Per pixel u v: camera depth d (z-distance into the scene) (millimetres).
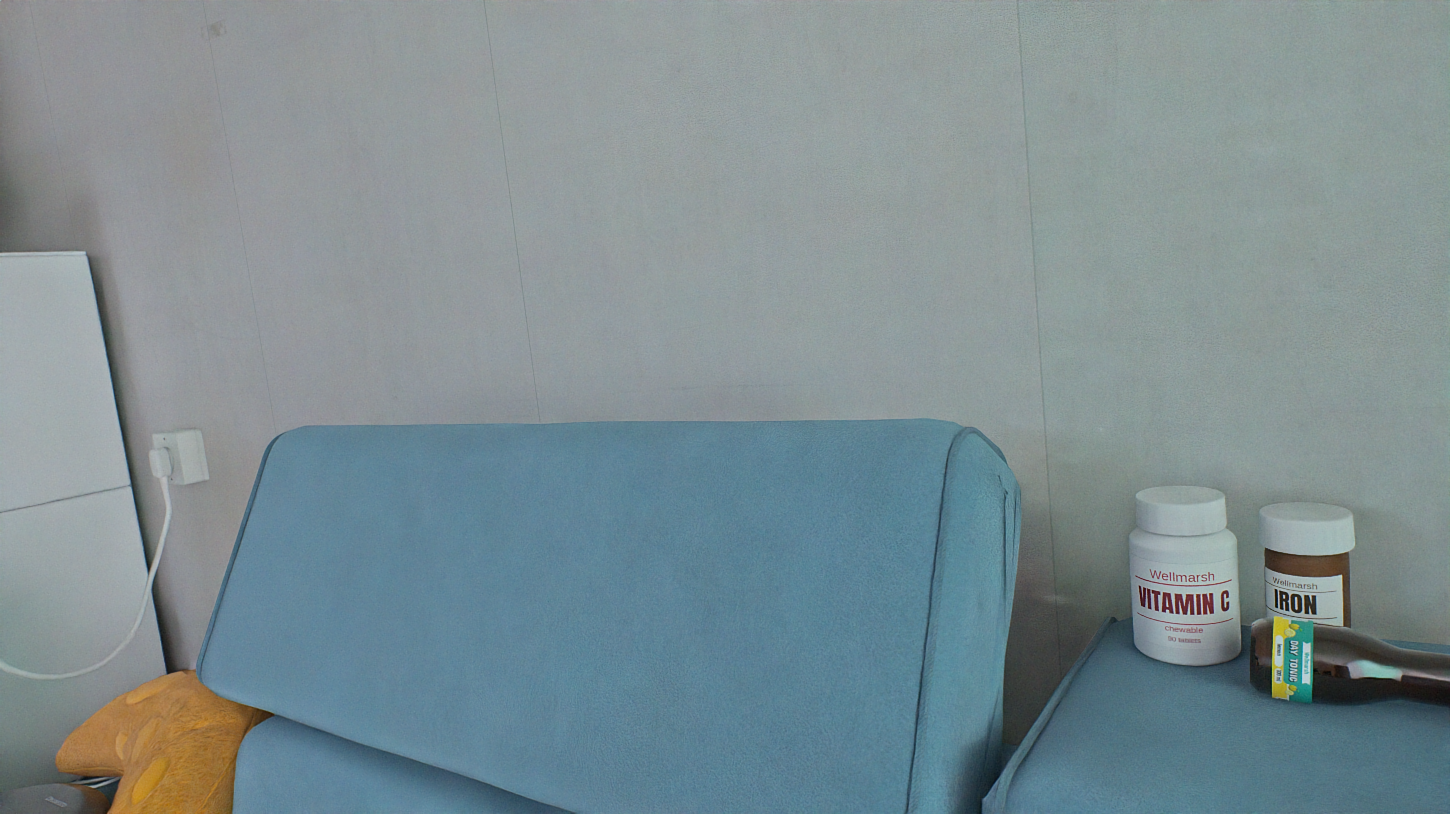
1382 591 603
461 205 1045
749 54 804
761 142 812
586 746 618
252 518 945
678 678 594
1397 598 599
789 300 822
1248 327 622
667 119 865
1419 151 556
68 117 1564
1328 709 484
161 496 1596
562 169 949
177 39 1328
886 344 775
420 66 1046
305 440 942
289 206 1237
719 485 625
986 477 550
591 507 685
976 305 726
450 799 725
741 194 832
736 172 831
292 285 1263
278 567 890
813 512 578
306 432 957
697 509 629
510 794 716
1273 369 618
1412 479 584
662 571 629
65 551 1499
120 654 1562
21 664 1448
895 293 763
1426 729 455
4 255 1440
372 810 756
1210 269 630
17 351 1451
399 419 1175
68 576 1502
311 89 1168
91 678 1527
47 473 1481
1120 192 654
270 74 1213
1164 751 464
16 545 1446
